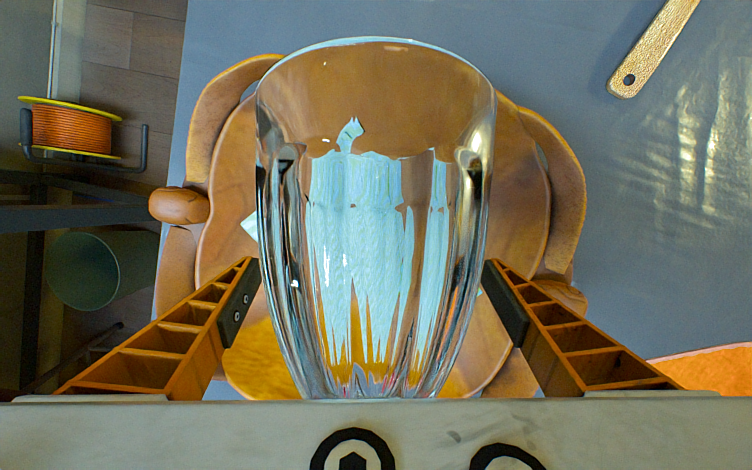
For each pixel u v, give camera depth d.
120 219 0.768
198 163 0.283
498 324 0.284
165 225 0.355
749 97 0.290
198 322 0.092
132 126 1.169
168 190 0.266
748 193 0.300
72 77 1.136
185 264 0.297
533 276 0.276
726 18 0.284
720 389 0.321
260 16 0.319
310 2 0.314
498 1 0.299
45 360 1.259
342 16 0.313
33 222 0.586
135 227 1.216
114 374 0.073
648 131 0.301
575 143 0.308
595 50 0.297
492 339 0.287
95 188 1.028
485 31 0.303
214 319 0.083
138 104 1.156
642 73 0.285
